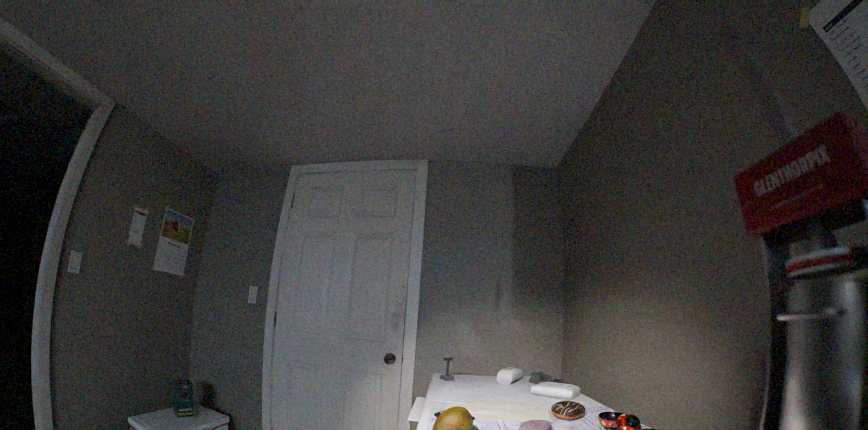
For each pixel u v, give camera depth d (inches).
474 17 27.91
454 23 29.33
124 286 44.61
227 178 74.91
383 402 58.38
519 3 24.44
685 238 22.01
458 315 60.22
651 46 21.34
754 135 11.31
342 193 68.79
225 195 73.70
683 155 20.99
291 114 50.14
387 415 57.73
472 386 44.03
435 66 37.95
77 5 12.17
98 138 32.71
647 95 25.12
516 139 55.10
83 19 14.64
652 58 21.96
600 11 22.08
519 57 33.68
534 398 35.72
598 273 43.12
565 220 58.93
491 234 62.63
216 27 26.19
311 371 61.37
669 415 20.92
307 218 68.43
